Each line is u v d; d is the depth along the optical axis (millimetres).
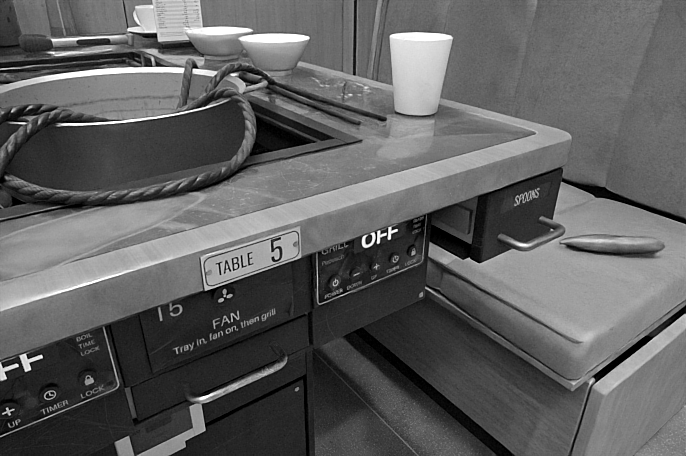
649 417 1007
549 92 1277
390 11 1686
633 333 826
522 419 933
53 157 438
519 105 1361
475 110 640
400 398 1203
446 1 1505
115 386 399
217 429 668
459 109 645
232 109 519
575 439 856
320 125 568
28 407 364
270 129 641
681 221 1187
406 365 1247
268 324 473
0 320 267
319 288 493
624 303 811
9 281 289
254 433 713
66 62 973
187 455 653
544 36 1271
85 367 378
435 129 565
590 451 843
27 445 378
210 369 457
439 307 1042
